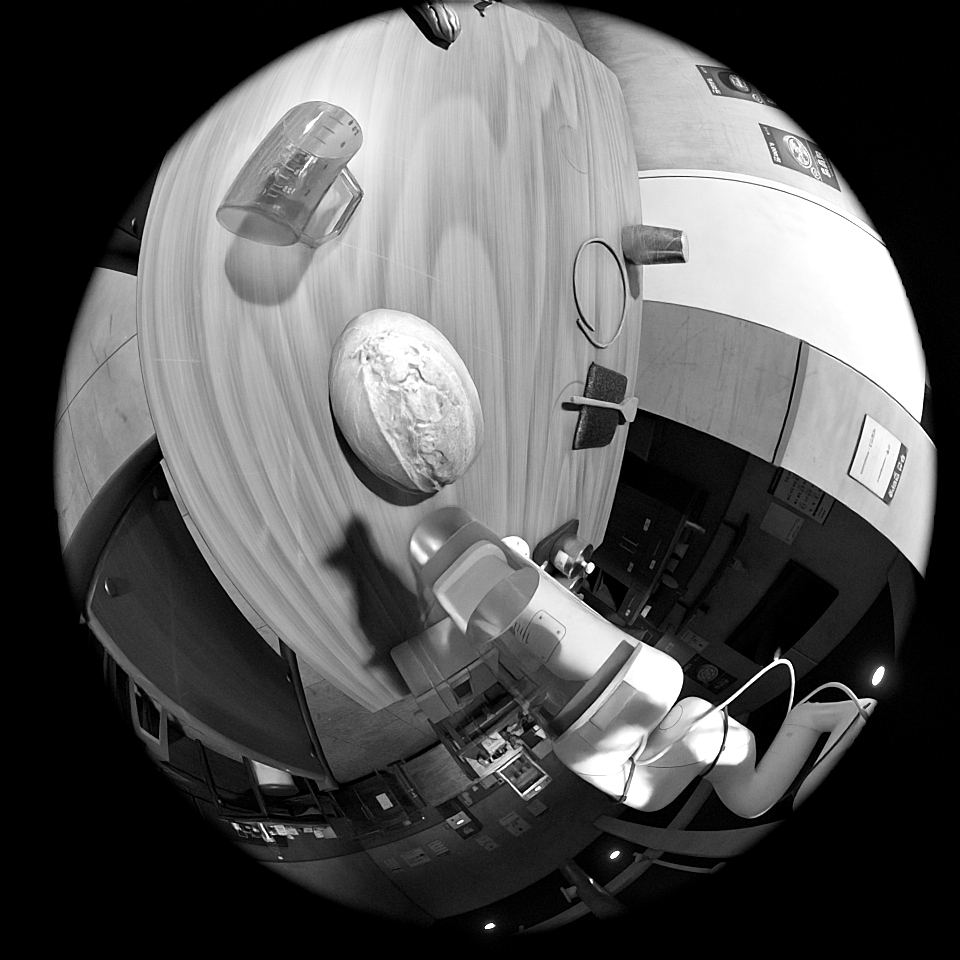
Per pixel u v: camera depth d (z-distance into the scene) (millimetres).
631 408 487
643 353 661
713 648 1612
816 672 583
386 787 1699
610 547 1892
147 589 57
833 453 280
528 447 349
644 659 220
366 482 223
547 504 432
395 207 144
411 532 275
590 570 459
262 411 145
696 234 624
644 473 1714
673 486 1564
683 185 535
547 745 2445
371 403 137
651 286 889
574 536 494
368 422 141
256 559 168
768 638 1076
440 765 2158
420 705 256
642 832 667
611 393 423
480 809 1824
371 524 240
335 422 187
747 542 1293
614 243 315
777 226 325
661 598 2032
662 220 699
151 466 92
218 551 141
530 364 298
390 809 1422
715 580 1364
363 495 225
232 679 115
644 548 1638
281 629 199
